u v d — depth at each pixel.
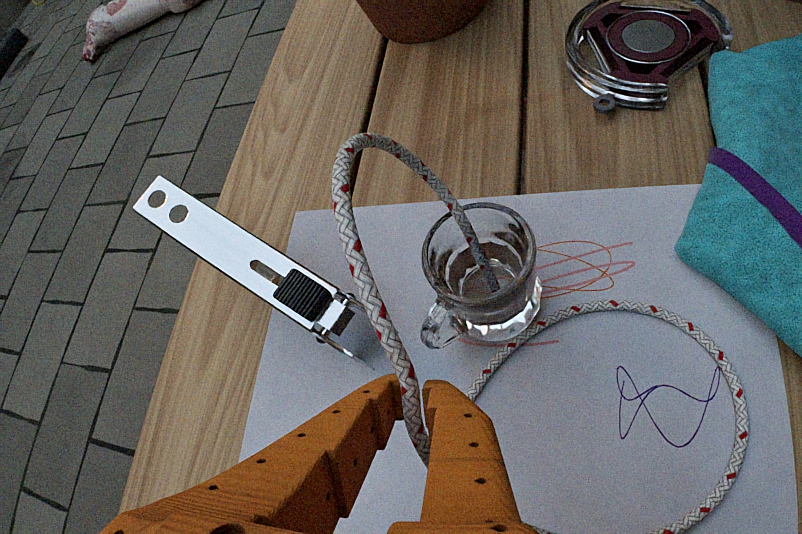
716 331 0.177
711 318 0.180
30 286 1.623
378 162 0.272
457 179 0.249
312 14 0.364
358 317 0.229
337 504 0.086
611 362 0.185
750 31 0.233
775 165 0.174
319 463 0.080
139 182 1.666
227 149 1.583
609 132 0.233
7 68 2.824
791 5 0.233
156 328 1.327
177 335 0.260
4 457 1.305
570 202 0.221
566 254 0.211
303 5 0.375
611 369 0.184
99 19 2.202
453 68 0.288
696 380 0.172
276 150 0.303
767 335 0.170
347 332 0.227
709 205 0.179
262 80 1.701
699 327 0.180
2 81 2.766
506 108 0.261
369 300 0.102
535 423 0.184
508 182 0.239
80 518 1.127
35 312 1.547
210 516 0.052
